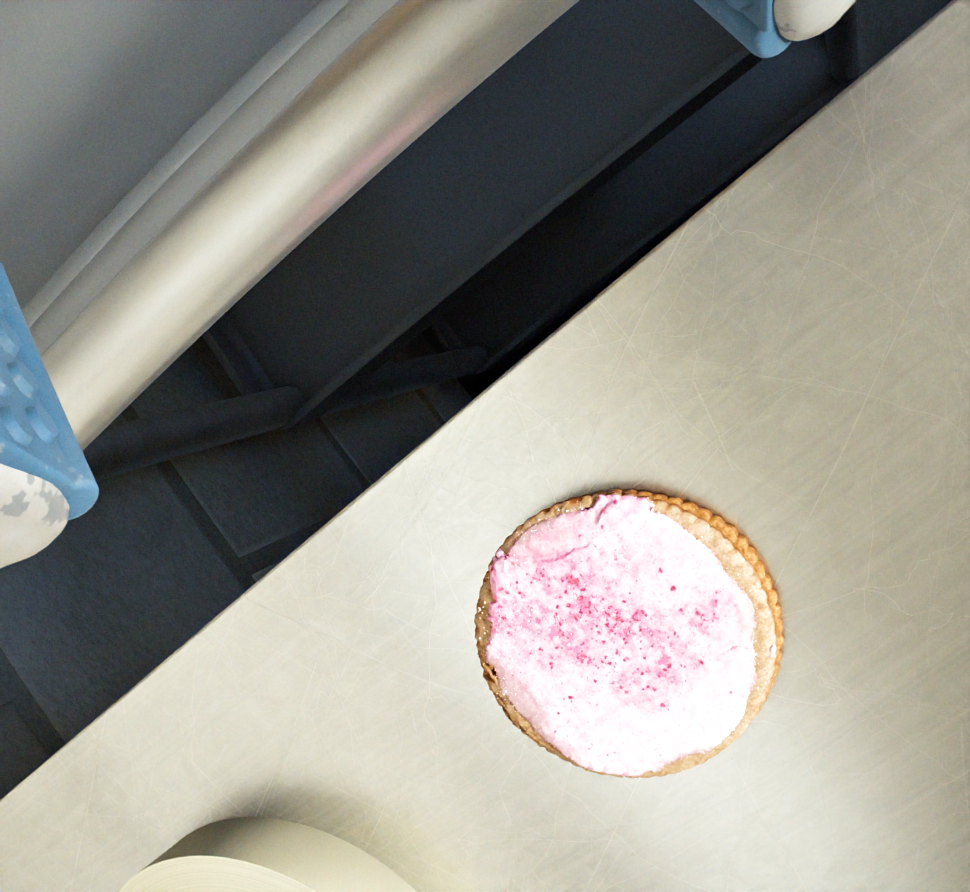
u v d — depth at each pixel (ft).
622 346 0.813
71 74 1.057
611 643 0.814
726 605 0.781
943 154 0.716
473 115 2.139
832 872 0.813
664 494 0.818
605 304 0.813
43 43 1.065
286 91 0.953
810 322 0.765
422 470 0.880
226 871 0.908
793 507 0.787
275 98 0.951
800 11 0.237
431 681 0.905
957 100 0.706
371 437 2.922
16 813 1.102
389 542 0.899
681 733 0.806
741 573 0.778
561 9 0.637
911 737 0.779
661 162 3.184
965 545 0.748
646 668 0.807
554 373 0.833
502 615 0.839
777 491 0.790
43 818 1.088
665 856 0.858
